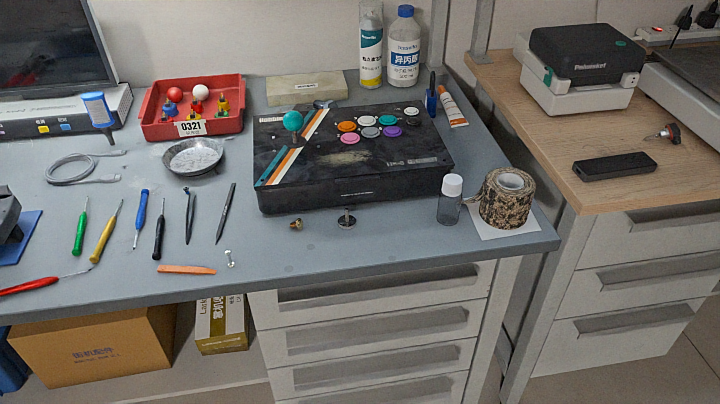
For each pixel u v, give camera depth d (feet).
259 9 3.556
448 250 2.416
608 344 3.896
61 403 3.889
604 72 3.044
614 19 4.083
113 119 3.045
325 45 3.814
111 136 3.096
